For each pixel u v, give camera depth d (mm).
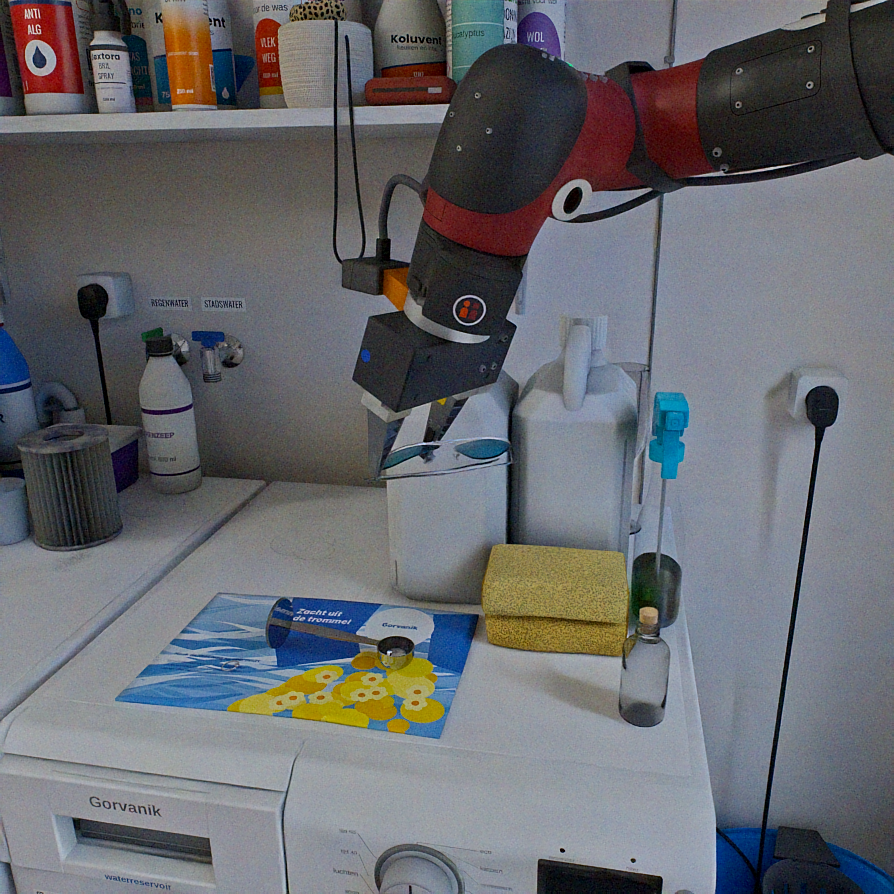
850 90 498
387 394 609
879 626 1236
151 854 712
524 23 978
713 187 1087
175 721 700
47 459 985
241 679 749
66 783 665
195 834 655
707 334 1149
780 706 1228
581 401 817
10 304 1350
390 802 627
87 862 694
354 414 1293
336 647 802
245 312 1274
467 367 649
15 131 936
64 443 997
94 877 694
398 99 846
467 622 842
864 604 1229
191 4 872
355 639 770
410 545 865
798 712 1307
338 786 638
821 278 1097
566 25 1060
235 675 757
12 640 824
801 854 1283
